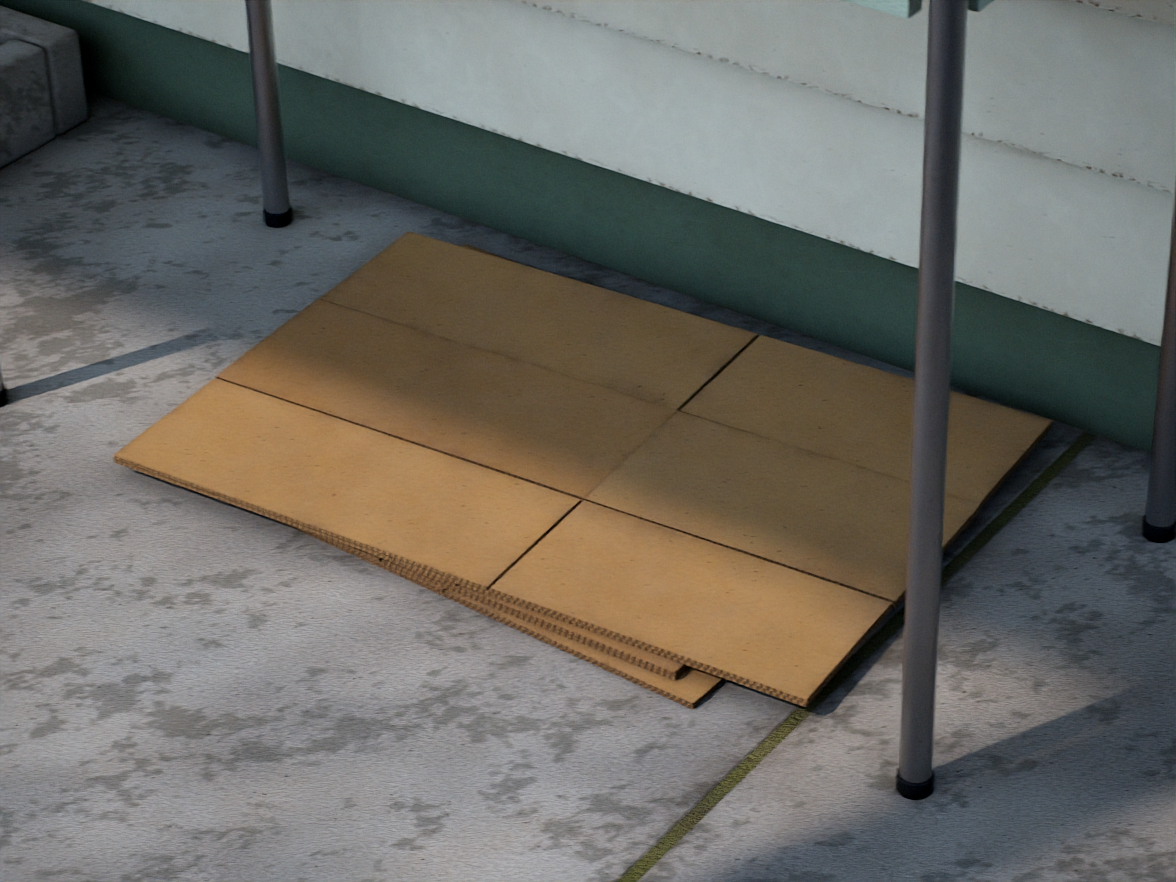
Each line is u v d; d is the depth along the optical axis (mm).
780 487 2644
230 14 3156
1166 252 2604
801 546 2570
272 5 3115
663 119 2872
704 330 2863
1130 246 2623
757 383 2785
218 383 2806
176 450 2715
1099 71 2558
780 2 2723
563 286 2937
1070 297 2679
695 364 2814
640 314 2890
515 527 2603
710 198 2875
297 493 2654
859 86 2708
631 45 2860
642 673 2460
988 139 2649
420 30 3009
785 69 2748
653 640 2467
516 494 2645
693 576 2539
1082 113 2584
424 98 3041
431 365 2824
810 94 2760
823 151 2776
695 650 2454
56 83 3240
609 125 2913
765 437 2710
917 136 2709
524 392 2781
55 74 3234
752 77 2791
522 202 3040
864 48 2689
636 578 2538
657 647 2460
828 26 2703
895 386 2775
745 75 2795
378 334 2872
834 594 2513
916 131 2708
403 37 3026
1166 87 2527
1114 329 2665
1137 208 2604
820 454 2685
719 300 2943
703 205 2898
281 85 3170
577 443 2709
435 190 3107
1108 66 2551
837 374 2794
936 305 2091
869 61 2691
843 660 2444
